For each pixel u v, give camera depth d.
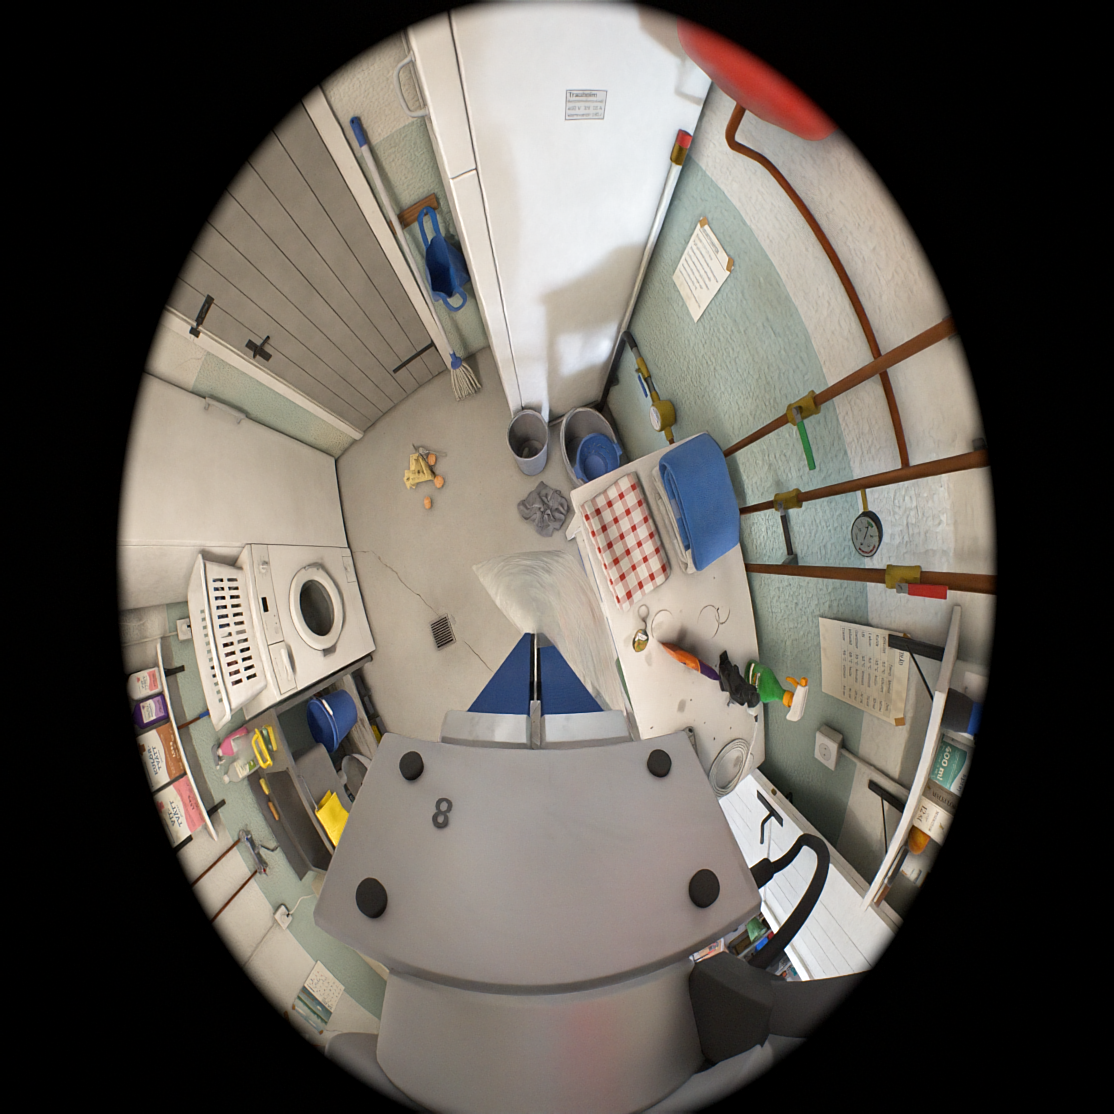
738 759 0.625
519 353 0.821
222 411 0.425
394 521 1.451
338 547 1.313
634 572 0.584
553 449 1.464
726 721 0.619
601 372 1.165
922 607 0.135
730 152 0.168
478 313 1.168
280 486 0.855
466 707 1.487
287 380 0.689
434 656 1.476
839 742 0.345
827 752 0.375
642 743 0.057
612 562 0.575
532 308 0.652
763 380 0.428
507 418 1.453
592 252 0.520
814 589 0.440
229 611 0.477
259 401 0.618
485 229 0.368
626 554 0.583
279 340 0.514
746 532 0.678
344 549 1.363
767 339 0.367
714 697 0.616
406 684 1.475
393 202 0.438
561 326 0.775
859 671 0.302
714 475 0.492
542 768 0.052
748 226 0.255
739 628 0.613
